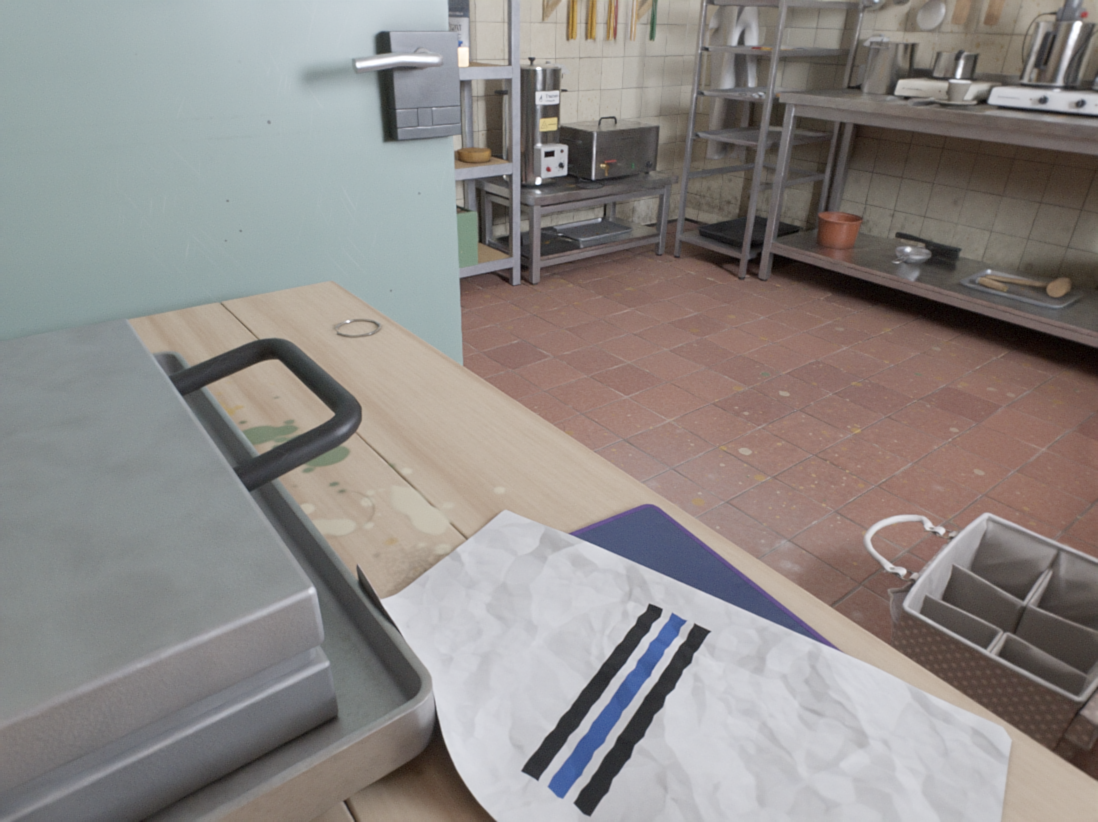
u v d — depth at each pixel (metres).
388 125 1.028
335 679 0.363
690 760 0.344
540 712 0.366
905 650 1.282
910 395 2.508
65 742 0.262
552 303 3.235
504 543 0.483
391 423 0.627
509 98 3.046
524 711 0.366
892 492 1.991
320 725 0.340
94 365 0.487
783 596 0.449
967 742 0.358
